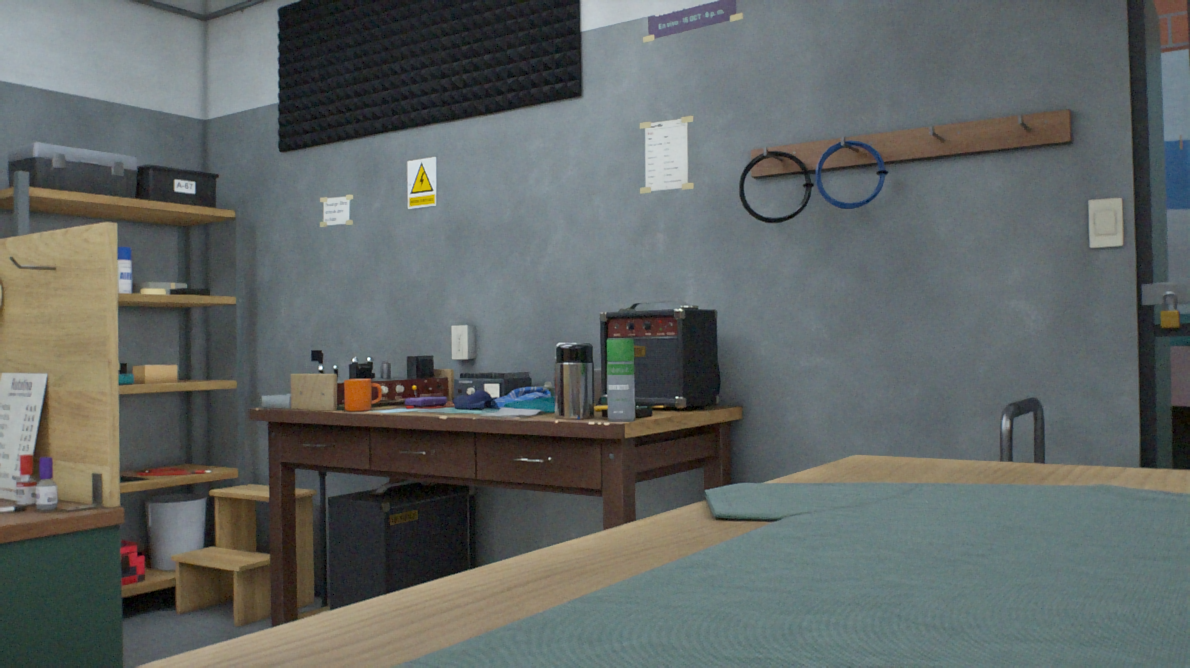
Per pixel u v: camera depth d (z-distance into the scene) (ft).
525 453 8.441
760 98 9.391
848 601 1.695
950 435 8.394
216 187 14.117
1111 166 7.700
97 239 4.789
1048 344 7.960
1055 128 7.872
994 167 8.199
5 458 5.125
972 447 8.292
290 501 10.346
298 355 13.094
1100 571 1.862
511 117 11.084
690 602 1.710
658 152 10.015
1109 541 2.131
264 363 13.491
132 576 12.017
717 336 9.639
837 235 8.963
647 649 1.451
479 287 11.336
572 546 2.274
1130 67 7.754
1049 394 7.954
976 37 8.279
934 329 8.474
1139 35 7.715
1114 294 7.688
